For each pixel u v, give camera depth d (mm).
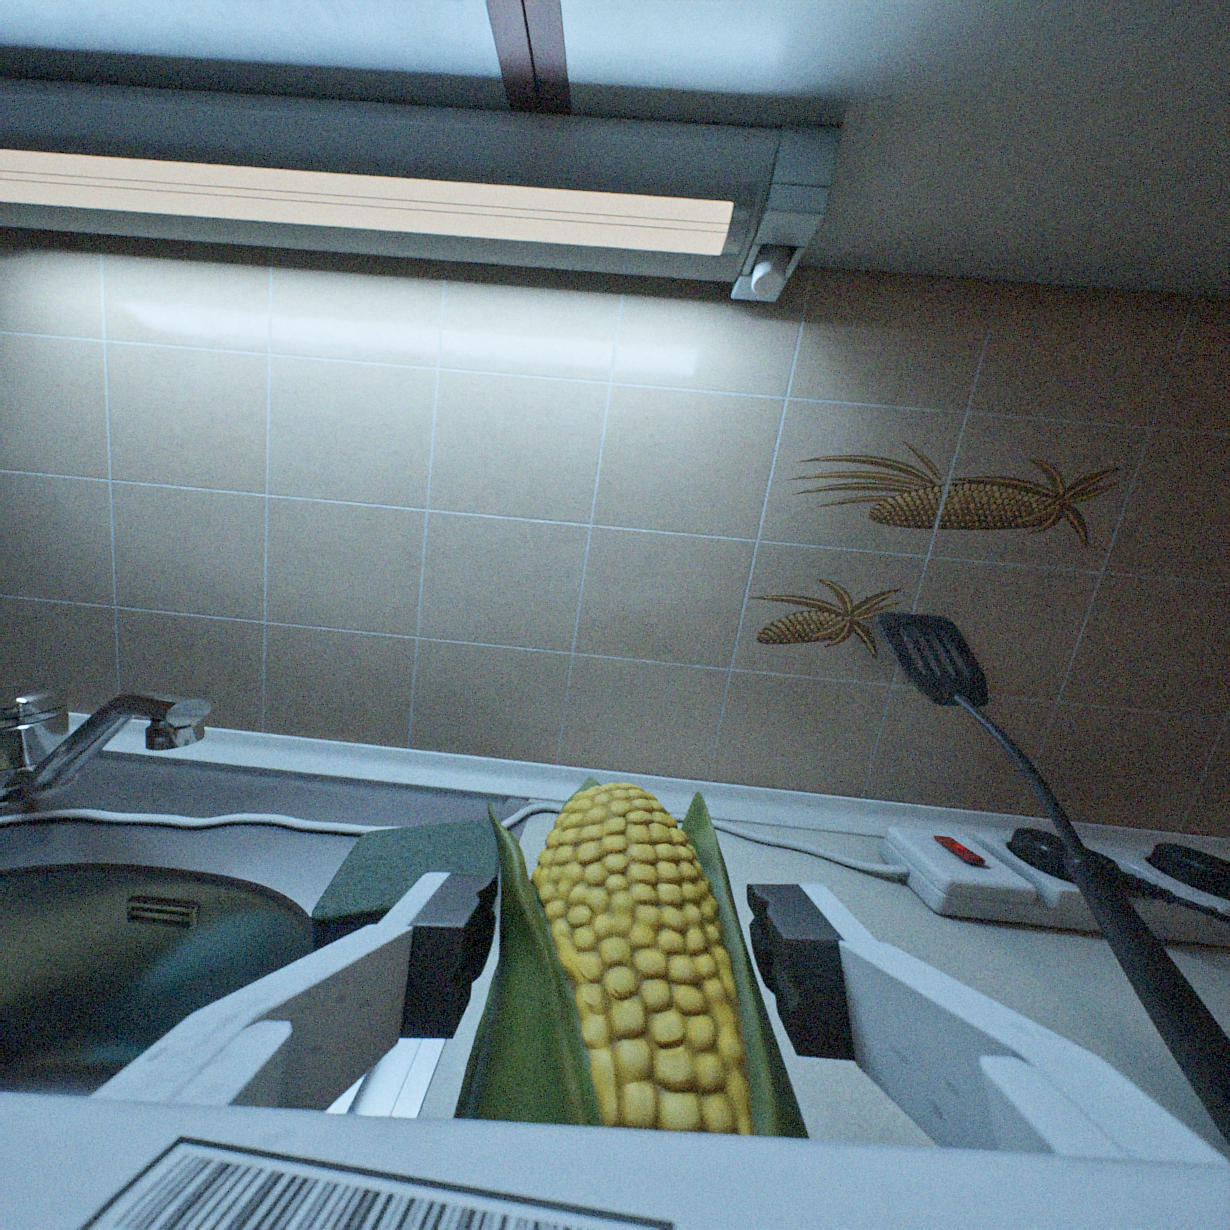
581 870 68
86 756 242
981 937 230
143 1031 222
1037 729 326
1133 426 290
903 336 288
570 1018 50
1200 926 236
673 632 326
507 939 62
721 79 184
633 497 312
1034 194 221
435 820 291
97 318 308
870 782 339
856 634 320
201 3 176
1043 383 288
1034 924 240
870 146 206
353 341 303
